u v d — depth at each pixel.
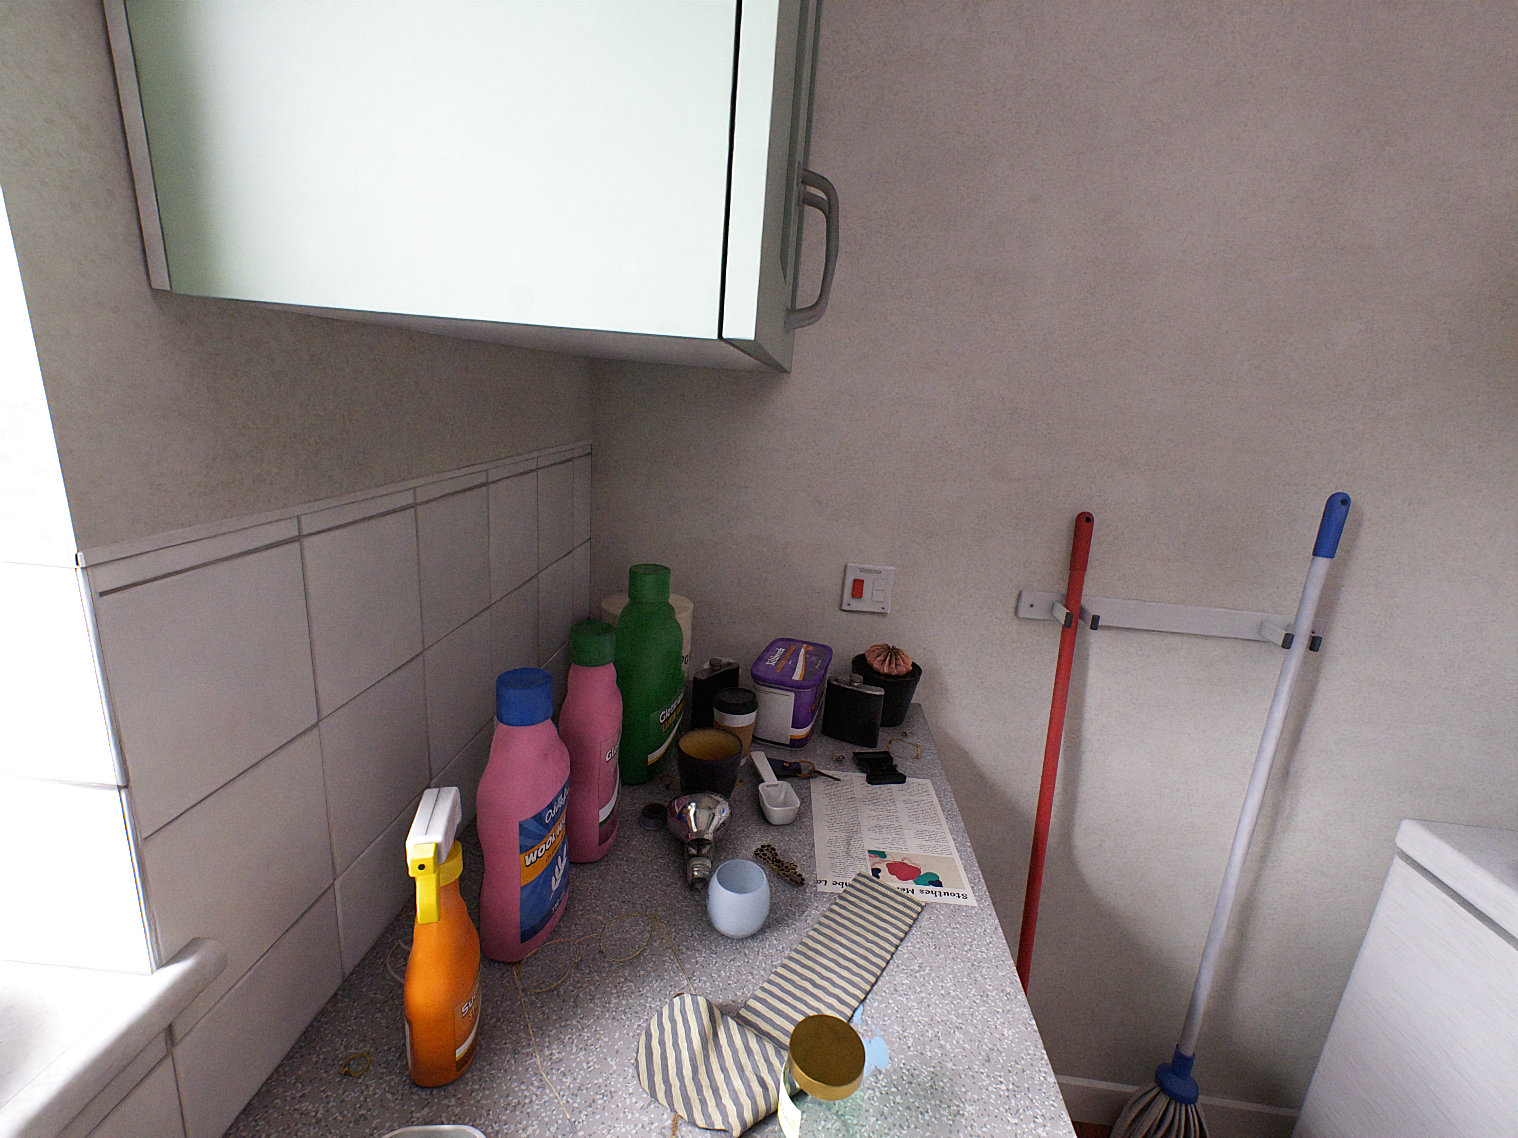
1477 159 0.978
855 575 1.190
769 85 0.329
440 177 0.349
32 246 0.321
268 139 0.350
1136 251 1.036
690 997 0.582
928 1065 0.577
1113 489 1.130
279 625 0.493
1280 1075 1.410
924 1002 0.635
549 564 1.023
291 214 0.359
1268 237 1.020
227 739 0.457
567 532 1.090
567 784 0.668
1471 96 0.960
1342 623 1.161
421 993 0.505
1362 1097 1.161
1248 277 1.035
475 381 0.745
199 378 0.411
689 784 0.849
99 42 0.343
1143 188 1.014
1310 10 0.947
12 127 0.310
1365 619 1.156
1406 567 1.130
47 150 0.324
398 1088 0.527
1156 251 1.035
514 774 0.600
